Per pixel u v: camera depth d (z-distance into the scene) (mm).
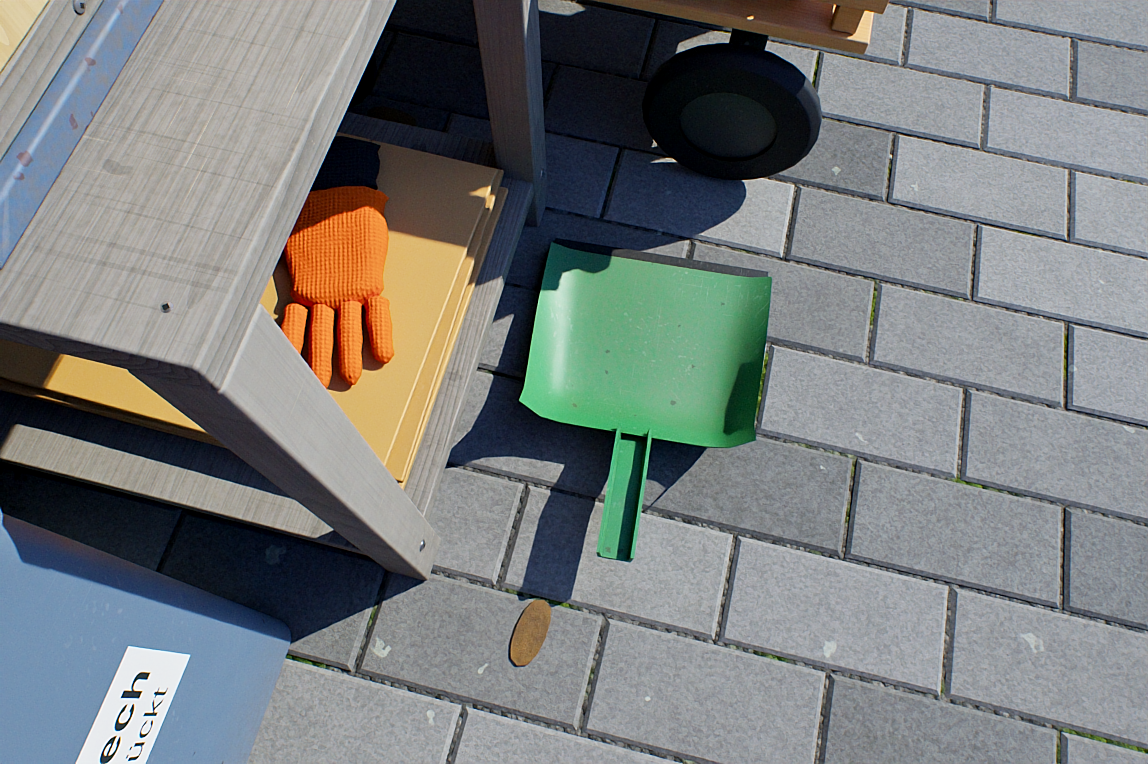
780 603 723
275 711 680
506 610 716
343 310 676
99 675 422
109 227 298
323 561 728
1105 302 846
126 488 668
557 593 723
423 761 668
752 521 751
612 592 724
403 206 737
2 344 677
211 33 335
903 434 787
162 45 332
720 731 682
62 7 297
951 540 747
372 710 682
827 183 897
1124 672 707
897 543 745
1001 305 845
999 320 837
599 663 702
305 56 331
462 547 737
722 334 818
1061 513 763
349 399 665
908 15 1000
